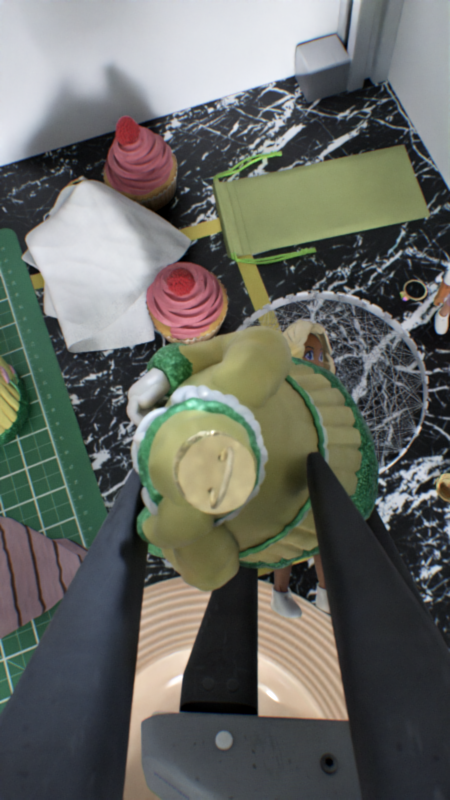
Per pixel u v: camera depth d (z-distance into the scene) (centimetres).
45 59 51.5
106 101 57.0
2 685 43.6
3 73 51.5
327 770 19.6
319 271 53.3
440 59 49.8
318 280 53.0
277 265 53.8
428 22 49.8
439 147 54.4
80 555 46.1
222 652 23.6
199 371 17.1
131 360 51.8
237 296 53.1
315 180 56.3
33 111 55.6
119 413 50.3
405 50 54.8
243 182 56.9
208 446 10.0
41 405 50.7
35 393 51.1
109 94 56.5
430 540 45.0
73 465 48.8
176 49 54.4
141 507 16.1
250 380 14.6
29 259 55.1
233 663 23.2
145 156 52.1
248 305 52.7
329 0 54.7
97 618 12.9
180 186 57.5
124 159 51.9
